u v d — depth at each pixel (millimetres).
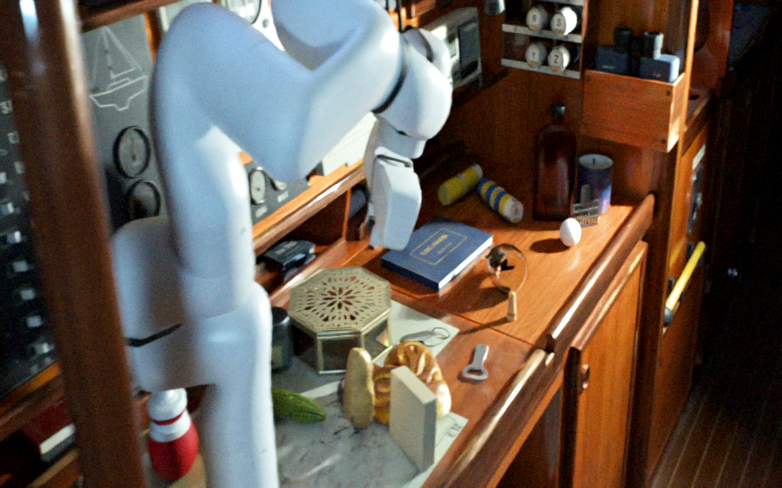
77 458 468
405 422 1202
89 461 461
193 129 745
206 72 717
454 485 1132
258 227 1382
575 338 1567
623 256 1694
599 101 1774
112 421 456
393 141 1134
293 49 797
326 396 1338
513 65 1854
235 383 934
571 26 1718
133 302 818
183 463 1173
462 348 1432
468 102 2088
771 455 2498
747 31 2710
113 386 452
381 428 1268
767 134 3138
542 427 1605
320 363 1376
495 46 1993
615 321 1756
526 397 1327
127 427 466
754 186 3095
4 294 1006
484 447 1204
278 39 810
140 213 1168
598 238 1738
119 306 450
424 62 955
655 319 1937
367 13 764
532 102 1976
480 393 1328
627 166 1876
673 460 2499
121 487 471
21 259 1022
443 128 2160
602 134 1792
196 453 1241
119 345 451
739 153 2658
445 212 1868
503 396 1277
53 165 400
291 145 694
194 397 1351
